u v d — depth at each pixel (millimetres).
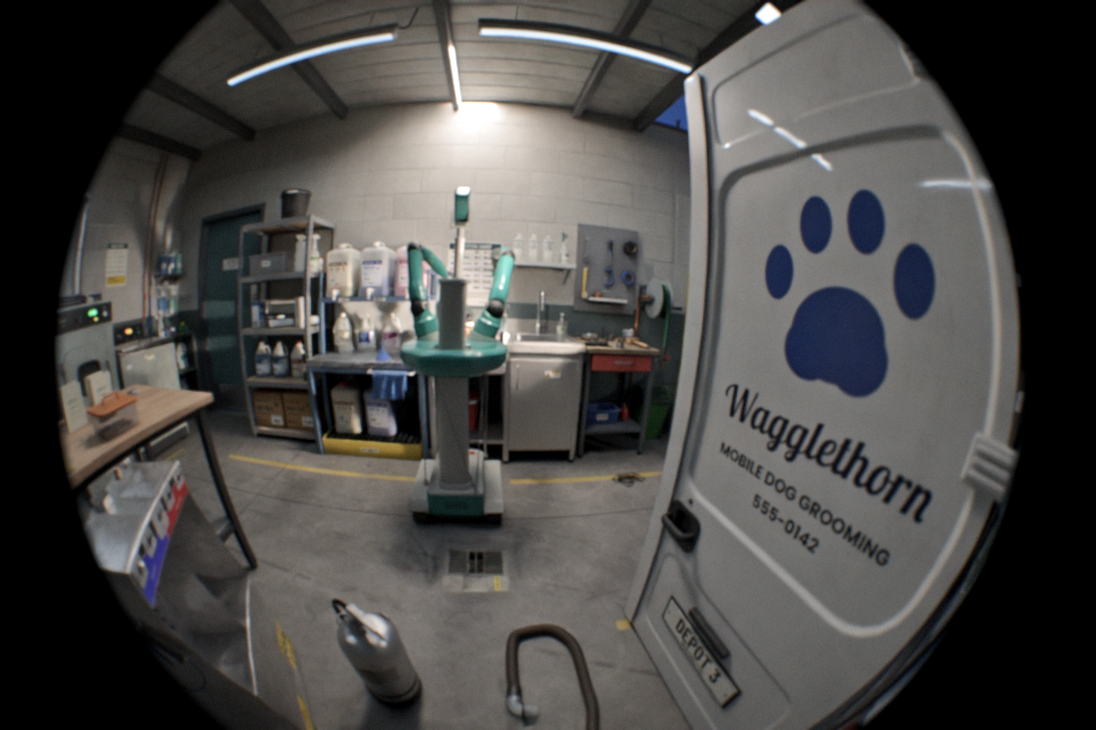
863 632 248
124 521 225
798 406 531
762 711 361
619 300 2765
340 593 1058
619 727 605
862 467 370
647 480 2245
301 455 2130
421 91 2096
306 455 2146
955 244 184
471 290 2696
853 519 366
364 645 562
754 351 658
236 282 2405
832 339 453
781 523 532
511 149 2486
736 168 635
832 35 234
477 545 1540
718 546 699
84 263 681
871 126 266
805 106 392
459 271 1686
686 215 2804
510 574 1359
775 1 628
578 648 927
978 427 158
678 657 742
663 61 1339
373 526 1556
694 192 795
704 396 826
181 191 1842
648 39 1369
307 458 2107
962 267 180
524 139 2478
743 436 682
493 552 1511
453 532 1620
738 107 576
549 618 1112
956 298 200
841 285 424
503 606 1163
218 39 592
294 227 2208
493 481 1893
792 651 379
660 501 974
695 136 745
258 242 2287
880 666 166
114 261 1106
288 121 2053
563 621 1097
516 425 2352
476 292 2705
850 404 411
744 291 682
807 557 444
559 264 2560
